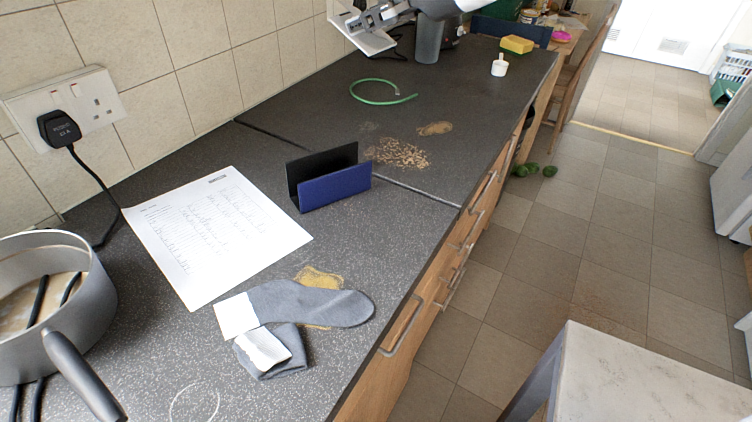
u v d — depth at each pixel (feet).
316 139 2.901
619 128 9.260
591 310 5.407
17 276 1.783
